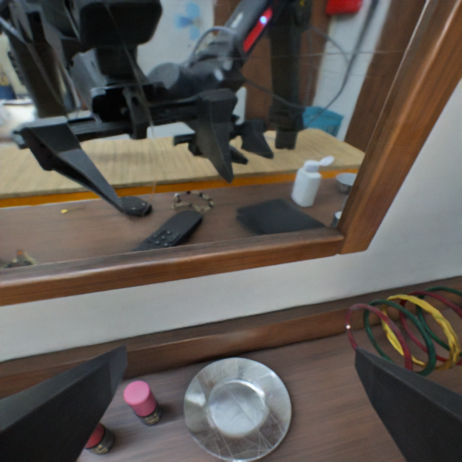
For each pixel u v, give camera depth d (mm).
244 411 243
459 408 69
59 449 77
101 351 230
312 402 251
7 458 62
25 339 212
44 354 227
